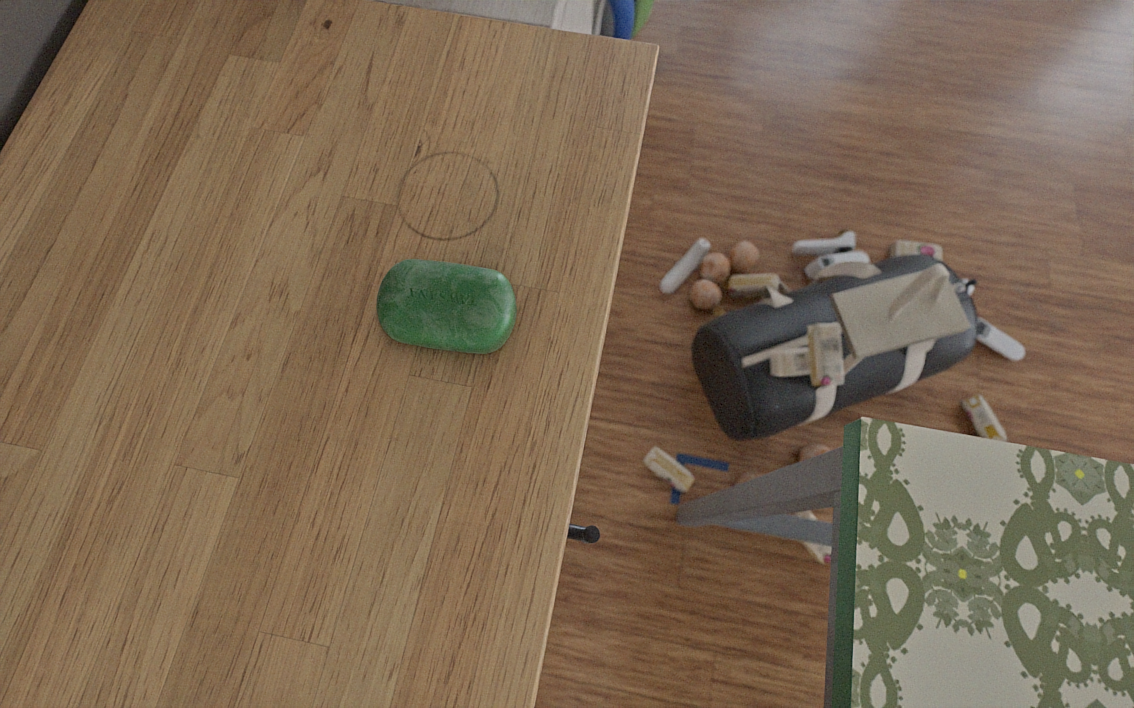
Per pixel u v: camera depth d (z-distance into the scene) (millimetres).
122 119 436
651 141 1454
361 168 423
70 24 478
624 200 415
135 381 375
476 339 356
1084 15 1578
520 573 340
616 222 410
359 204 414
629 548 1163
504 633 330
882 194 1409
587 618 1124
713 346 1090
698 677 1093
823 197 1406
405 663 326
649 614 1126
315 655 327
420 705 319
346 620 332
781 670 1097
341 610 334
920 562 382
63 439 363
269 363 378
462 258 401
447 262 372
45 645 328
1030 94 1499
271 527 348
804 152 1445
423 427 366
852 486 406
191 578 339
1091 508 392
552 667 1098
